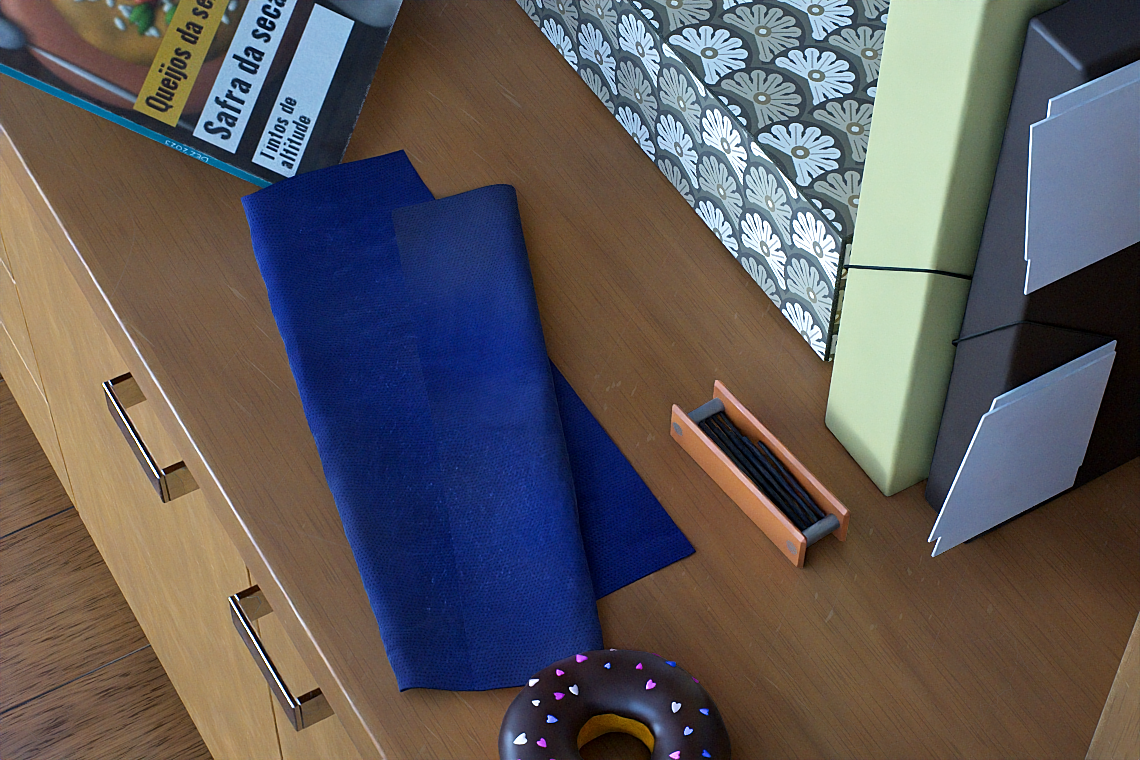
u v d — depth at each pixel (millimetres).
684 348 1129
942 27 861
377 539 1042
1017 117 868
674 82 1142
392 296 1146
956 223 927
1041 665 1012
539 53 1267
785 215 1091
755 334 1136
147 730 1822
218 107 1178
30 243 1440
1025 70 851
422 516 1058
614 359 1124
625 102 1207
